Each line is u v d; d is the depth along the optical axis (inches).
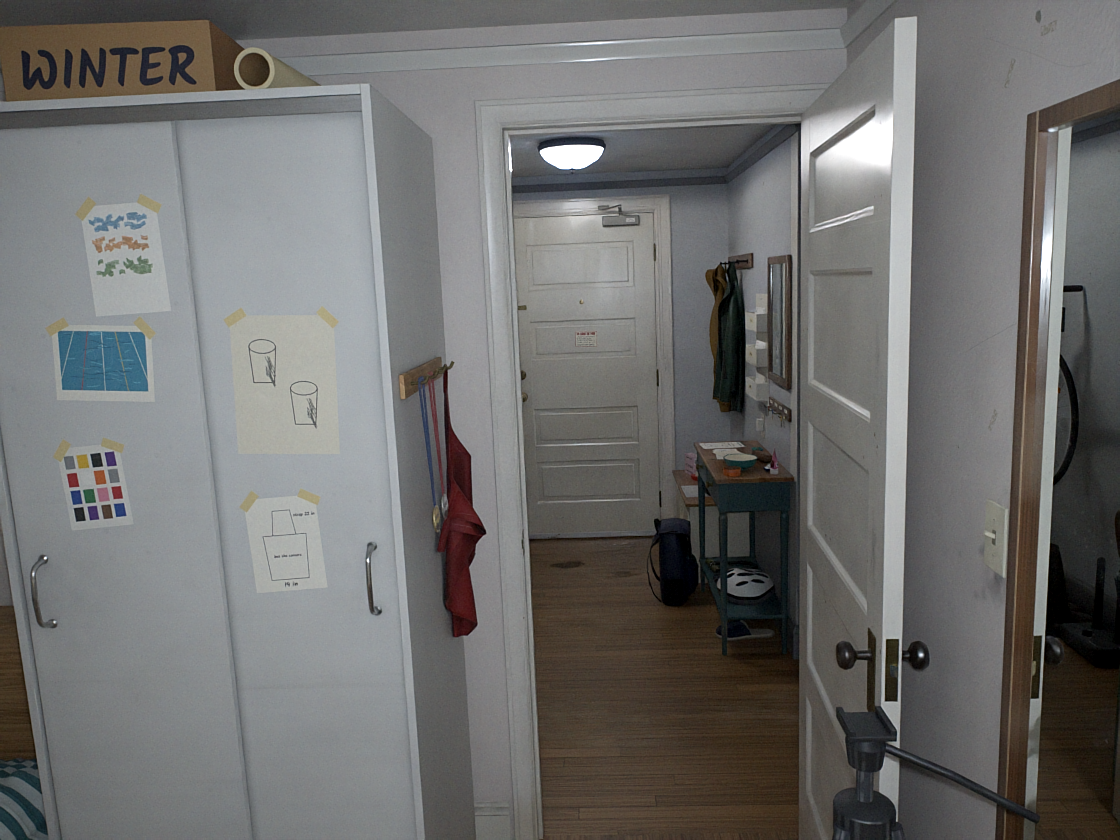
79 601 68.83
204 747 70.52
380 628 69.41
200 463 66.60
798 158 130.08
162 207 63.51
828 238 72.80
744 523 177.39
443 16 79.52
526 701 94.03
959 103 57.68
